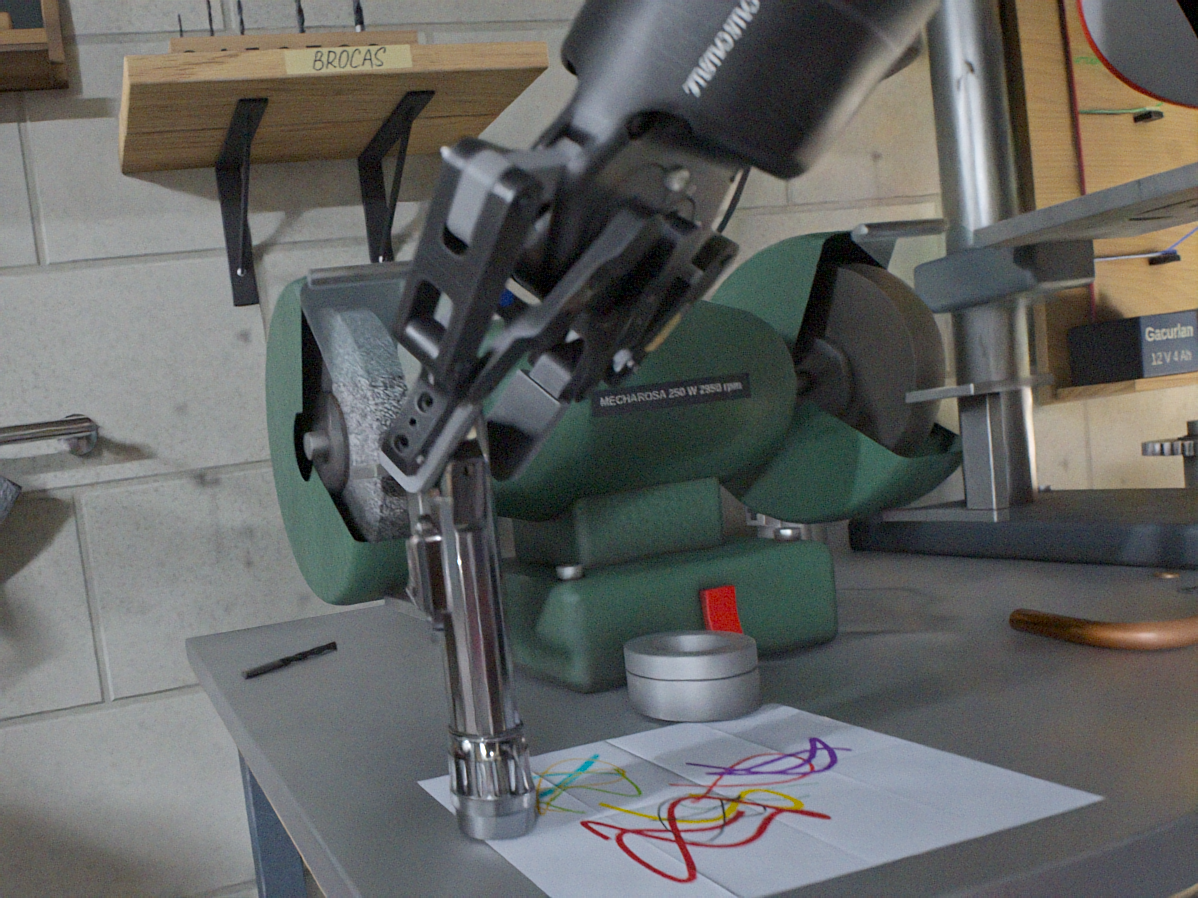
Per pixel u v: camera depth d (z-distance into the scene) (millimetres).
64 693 735
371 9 760
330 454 454
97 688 740
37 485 722
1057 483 944
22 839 733
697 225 240
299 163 754
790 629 433
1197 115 939
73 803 741
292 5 746
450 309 243
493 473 302
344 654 594
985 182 641
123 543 739
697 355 436
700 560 430
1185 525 487
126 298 730
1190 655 349
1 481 656
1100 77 903
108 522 736
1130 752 270
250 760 440
